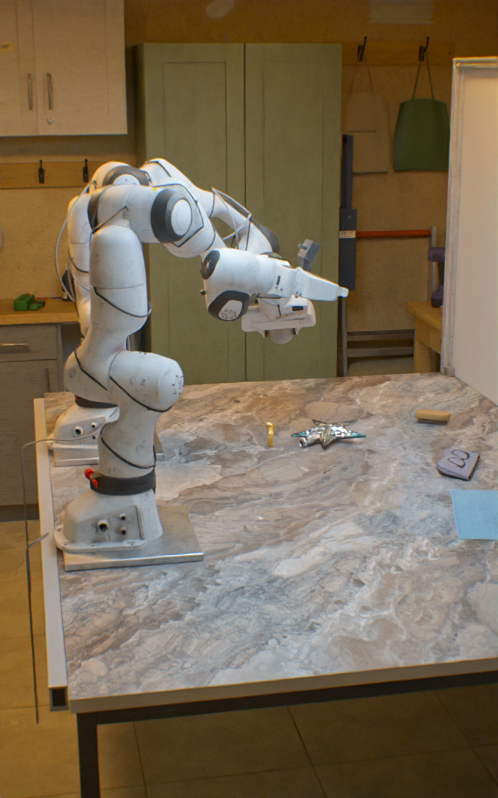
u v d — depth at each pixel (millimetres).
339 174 4511
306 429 3145
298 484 2725
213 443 3030
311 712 3379
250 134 4404
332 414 3282
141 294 2227
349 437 3010
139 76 4445
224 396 3470
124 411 2263
